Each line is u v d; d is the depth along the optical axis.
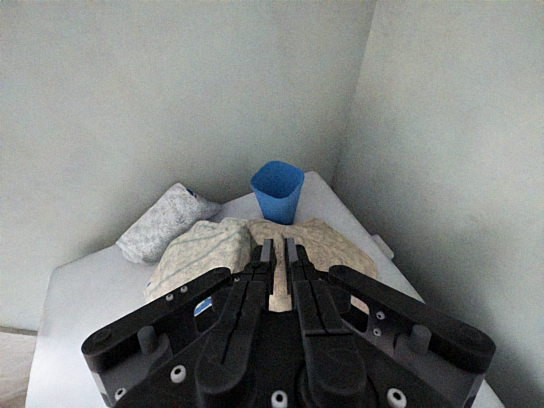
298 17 0.238
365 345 0.054
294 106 0.333
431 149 0.268
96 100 0.219
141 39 0.197
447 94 0.224
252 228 0.261
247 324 0.057
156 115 0.259
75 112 0.218
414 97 0.263
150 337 0.061
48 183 0.261
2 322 0.424
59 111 0.211
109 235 0.374
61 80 0.193
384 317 0.069
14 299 0.389
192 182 0.365
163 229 0.284
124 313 0.266
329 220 0.332
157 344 0.064
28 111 0.198
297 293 0.069
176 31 0.204
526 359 0.229
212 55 0.234
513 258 0.216
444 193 0.273
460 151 0.235
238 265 0.228
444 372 0.050
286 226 0.283
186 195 0.303
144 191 0.336
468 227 0.257
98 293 0.286
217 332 0.052
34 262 0.344
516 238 0.207
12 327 0.453
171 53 0.217
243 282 0.078
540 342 0.209
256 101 0.300
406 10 0.227
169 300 0.076
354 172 0.450
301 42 0.262
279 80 0.290
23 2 0.143
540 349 0.211
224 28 0.219
